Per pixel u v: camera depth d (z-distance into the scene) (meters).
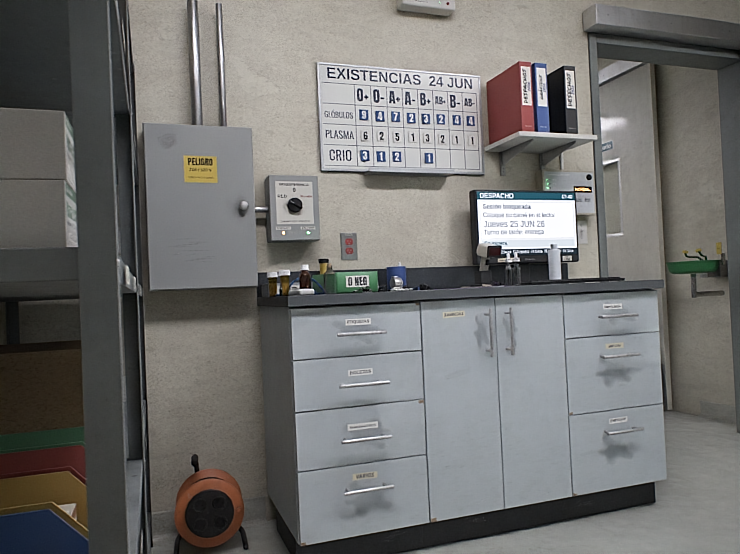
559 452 2.259
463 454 2.129
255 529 2.385
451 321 2.129
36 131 0.606
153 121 2.374
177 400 2.373
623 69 4.411
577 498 2.360
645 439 2.392
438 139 2.761
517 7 2.941
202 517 2.144
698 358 4.013
